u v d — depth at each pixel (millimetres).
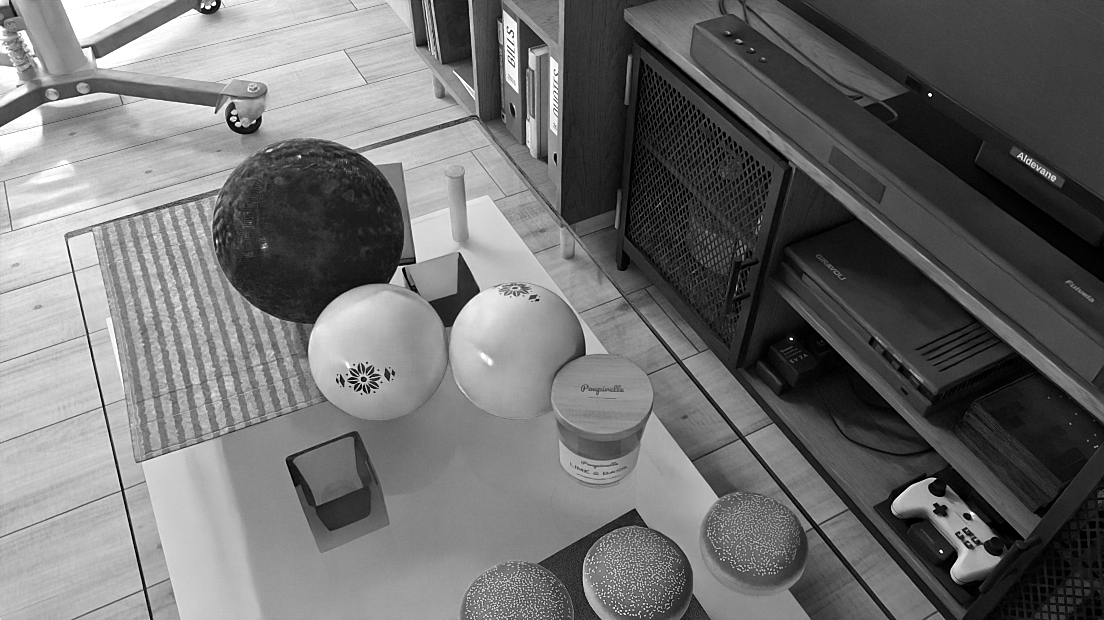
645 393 862
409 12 2157
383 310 889
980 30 964
